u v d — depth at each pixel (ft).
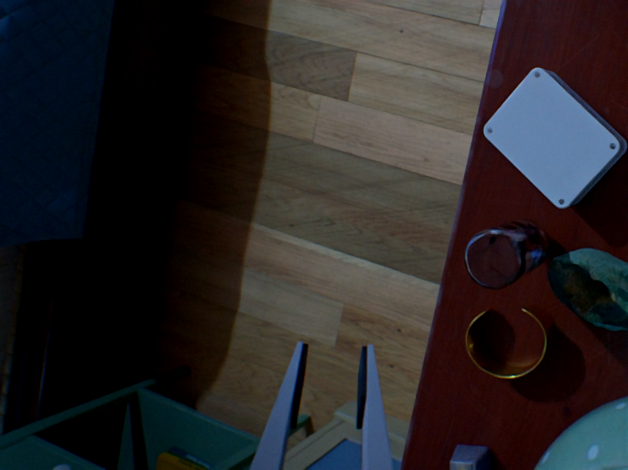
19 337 5.120
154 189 5.707
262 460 0.601
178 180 6.052
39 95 4.377
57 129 4.532
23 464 4.457
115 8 4.947
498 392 1.787
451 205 5.324
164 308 6.196
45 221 4.593
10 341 5.026
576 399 1.727
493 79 1.731
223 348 6.040
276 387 5.910
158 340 6.242
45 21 4.275
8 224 4.437
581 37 1.660
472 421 1.814
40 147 4.463
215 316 6.040
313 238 5.699
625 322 1.578
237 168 5.866
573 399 1.730
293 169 5.708
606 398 1.705
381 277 5.545
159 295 6.202
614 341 1.689
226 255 5.963
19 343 5.130
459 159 5.278
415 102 5.350
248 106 5.790
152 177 5.655
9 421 5.263
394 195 5.458
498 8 5.104
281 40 5.656
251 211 5.856
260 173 5.803
